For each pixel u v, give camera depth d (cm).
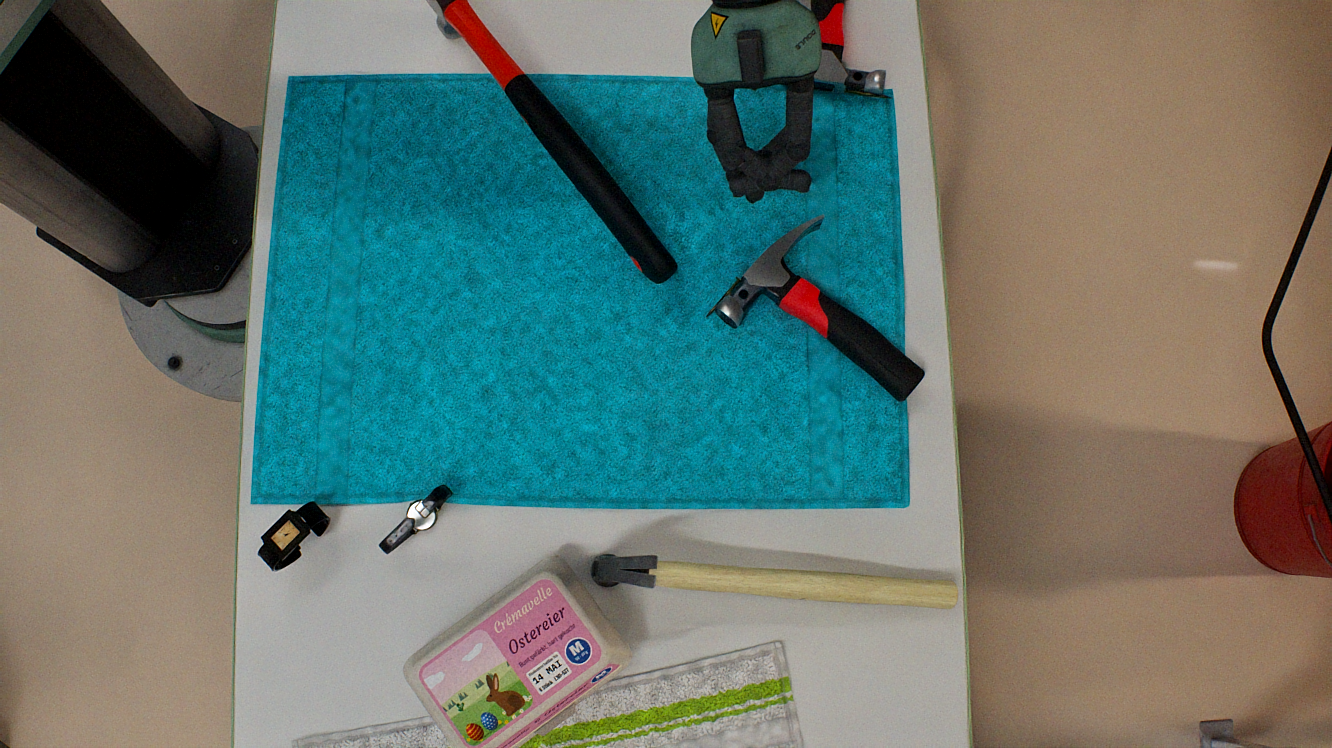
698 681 83.4
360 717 83.1
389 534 81.0
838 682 83.8
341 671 83.8
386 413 87.2
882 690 83.7
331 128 91.9
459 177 91.0
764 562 85.5
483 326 88.6
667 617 84.7
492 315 88.8
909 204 91.2
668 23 94.3
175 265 162.0
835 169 91.3
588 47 93.8
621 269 89.5
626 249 86.5
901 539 85.9
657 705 83.0
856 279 89.5
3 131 118.2
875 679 83.8
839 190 91.0
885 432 87.1
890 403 87.5
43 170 128.5
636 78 92.8
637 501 86.0
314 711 83.1
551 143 86.1
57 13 116.0
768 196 90.8
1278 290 151.2
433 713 78.1
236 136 166.1
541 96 86.7
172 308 166.6
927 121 92.7
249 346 88.6
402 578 85.2
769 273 87.1
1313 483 144.3
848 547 85.8
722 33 72.1
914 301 89.6
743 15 71.0
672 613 84.8
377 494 86.0
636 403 87.5
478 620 77.9
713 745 82.5
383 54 93.7
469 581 85.2
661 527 86.0
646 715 82.9
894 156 91.6
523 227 90.2
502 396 87.5
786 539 85.9
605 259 89.7
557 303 89.0
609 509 86.3
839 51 91.1
